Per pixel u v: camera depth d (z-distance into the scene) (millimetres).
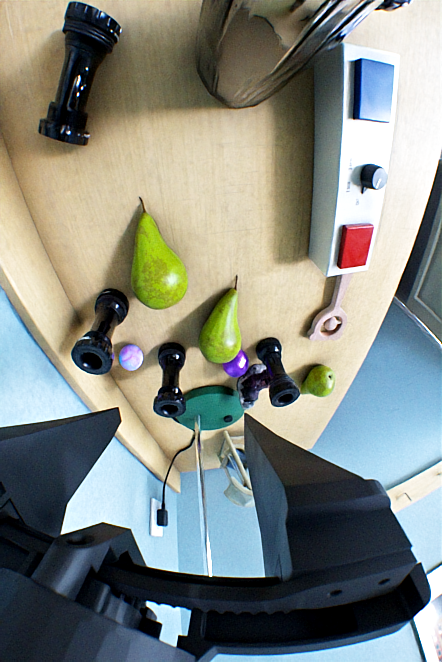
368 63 99
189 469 717
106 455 325
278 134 177
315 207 214
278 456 63
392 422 805
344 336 373
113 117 150
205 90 148
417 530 496
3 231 147
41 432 72
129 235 222
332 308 305
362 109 121
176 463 663
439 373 934
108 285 254
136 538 346
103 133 156
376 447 744
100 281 249
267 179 204
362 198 174
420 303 1206
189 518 644
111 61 120
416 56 119
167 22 108
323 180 184
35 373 204
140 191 196
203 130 170
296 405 508
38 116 132
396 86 111
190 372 375
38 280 197
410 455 688
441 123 160
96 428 104
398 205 228
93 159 168
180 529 617
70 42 86
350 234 188
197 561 544
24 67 103
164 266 204
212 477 745
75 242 214
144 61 126
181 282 217
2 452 54
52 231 201
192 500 688
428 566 406
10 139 135
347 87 116
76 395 277
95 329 213
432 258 1041
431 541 456
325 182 182
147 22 106
